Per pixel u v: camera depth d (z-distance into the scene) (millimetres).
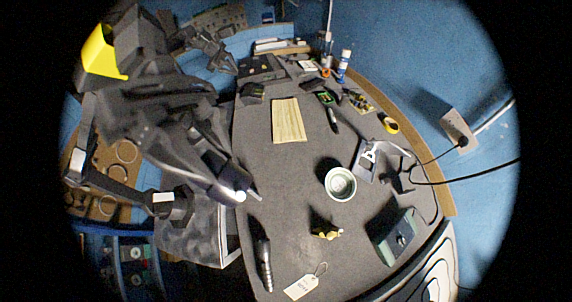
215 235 296
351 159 323
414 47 181
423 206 215
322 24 597
